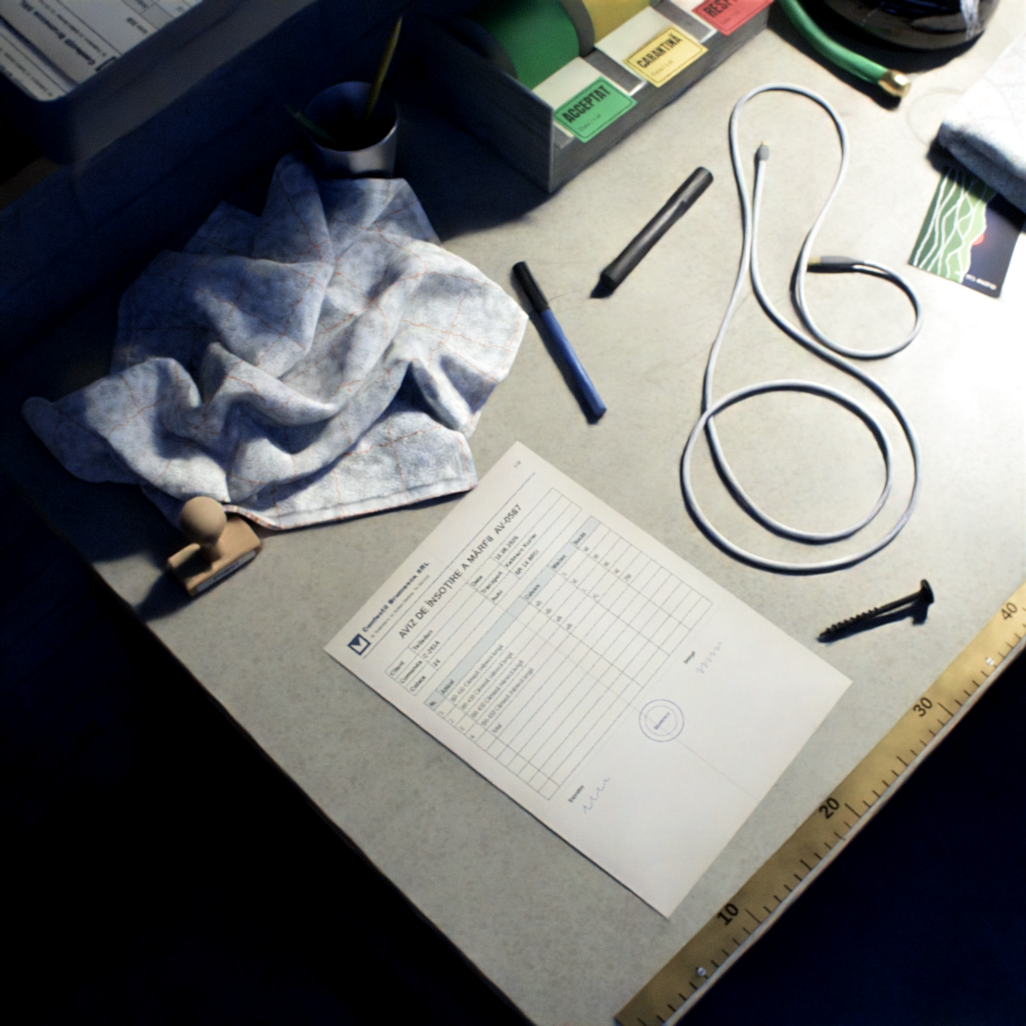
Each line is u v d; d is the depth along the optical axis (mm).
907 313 1271
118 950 1871
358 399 1186
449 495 1196
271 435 1197
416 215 1301
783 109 1367
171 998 1807
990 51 1405
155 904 1898
